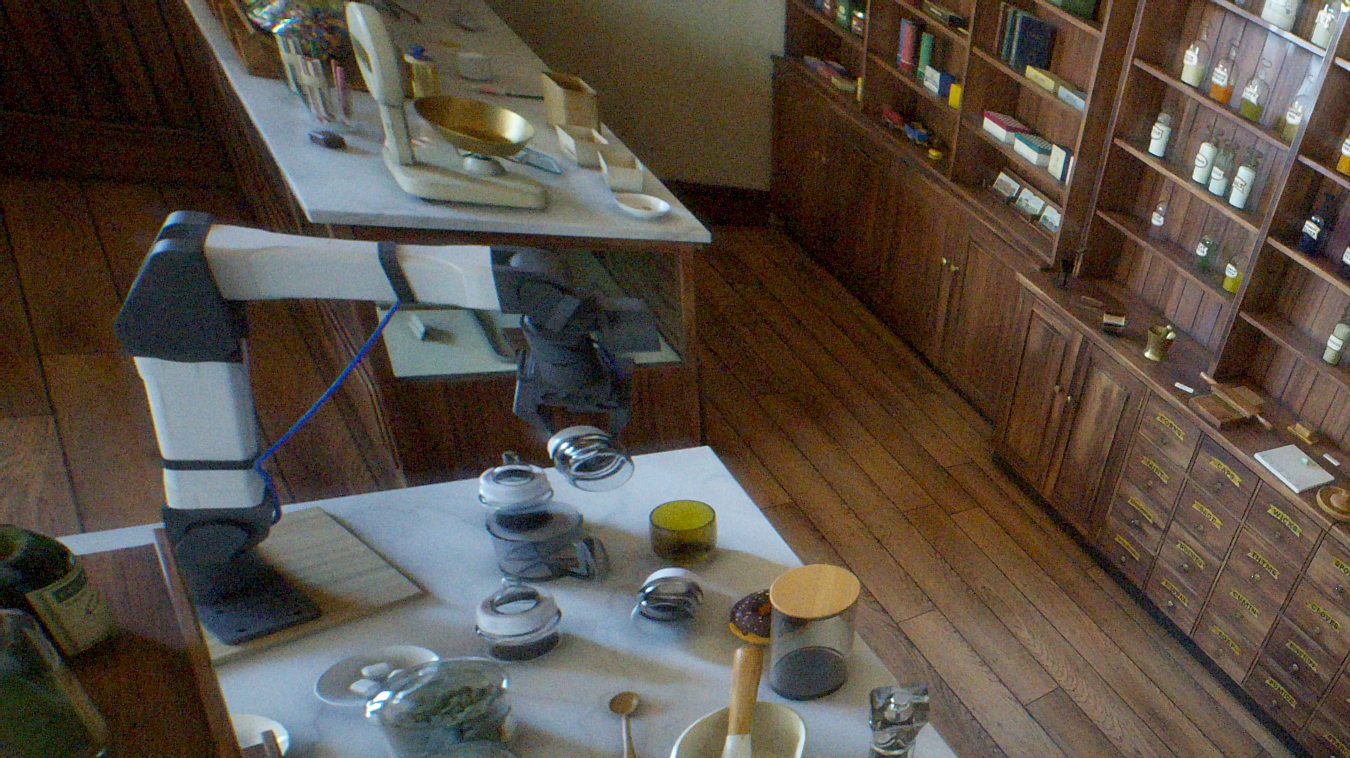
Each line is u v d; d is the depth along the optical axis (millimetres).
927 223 3061
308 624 842
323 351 2150
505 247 830
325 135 1568
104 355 1877
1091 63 2728
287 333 2149
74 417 1731
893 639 2165
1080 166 2578
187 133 2382
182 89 2337
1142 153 2470
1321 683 2256
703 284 3199
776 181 3703
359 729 792
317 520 936
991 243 2851
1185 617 2540
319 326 2072
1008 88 2932
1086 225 2662
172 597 451
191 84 2344
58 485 1607
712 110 3401
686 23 3156
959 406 3258
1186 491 2392
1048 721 2159
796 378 2947
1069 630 2475
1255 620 2353
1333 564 2121
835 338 3284
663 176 3406
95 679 415
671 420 2159
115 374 1850
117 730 403
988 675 2201
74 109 2219
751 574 1144
